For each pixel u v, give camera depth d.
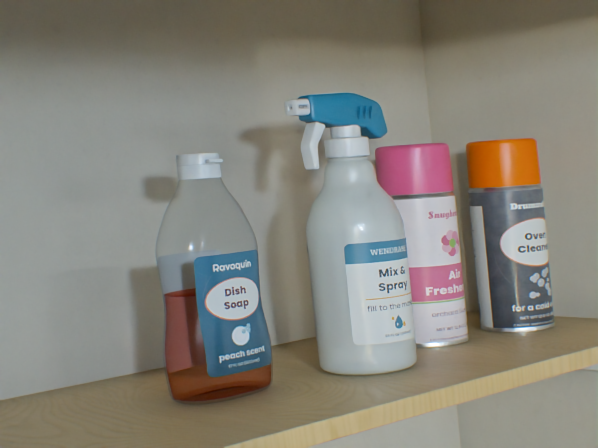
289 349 1.026
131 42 0.960
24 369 0.886
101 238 0.936
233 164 1.032
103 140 0.939
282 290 1.069
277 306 1.064
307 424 0.718
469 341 1.005
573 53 1.081
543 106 1.112
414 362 0.891
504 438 1.194
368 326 0.866
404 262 0.884
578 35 1.075
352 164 0.878
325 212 0.873
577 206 1.097
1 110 0.878
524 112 1.128
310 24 1.101
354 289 0.865
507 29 1.131
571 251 1.108
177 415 0.771
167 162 0.983
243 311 0.815
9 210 0.881
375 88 1.160
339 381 0.856
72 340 0.916
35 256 0.895
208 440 0.692
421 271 0.981
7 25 0.883
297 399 0.798
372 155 1.155
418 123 1.203
